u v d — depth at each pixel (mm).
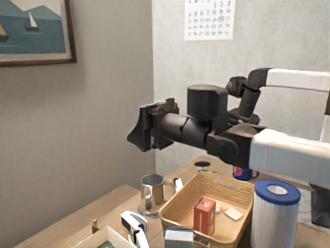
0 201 1193
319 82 832
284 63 1266
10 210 1233
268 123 1379
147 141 553
